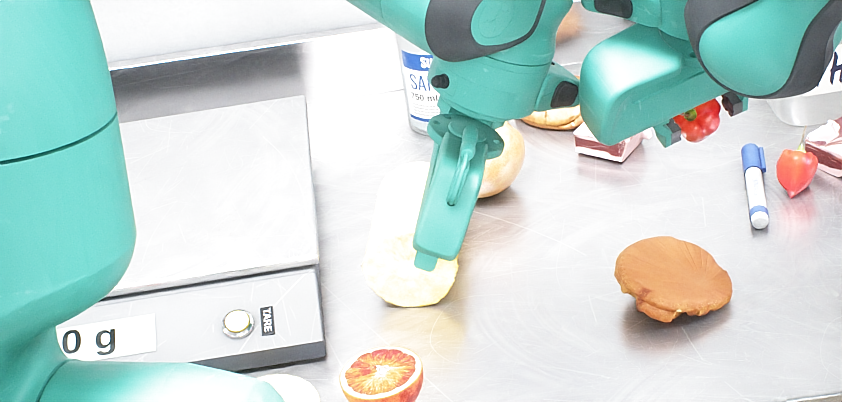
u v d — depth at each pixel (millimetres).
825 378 1382
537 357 1451
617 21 1861
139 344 1479
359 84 1875
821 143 1633
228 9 1834
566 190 1669
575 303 1510
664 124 1309
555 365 1439
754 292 1492
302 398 1428
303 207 1581
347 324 1524
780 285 1496
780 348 1422
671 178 1664
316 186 1732
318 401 1423
